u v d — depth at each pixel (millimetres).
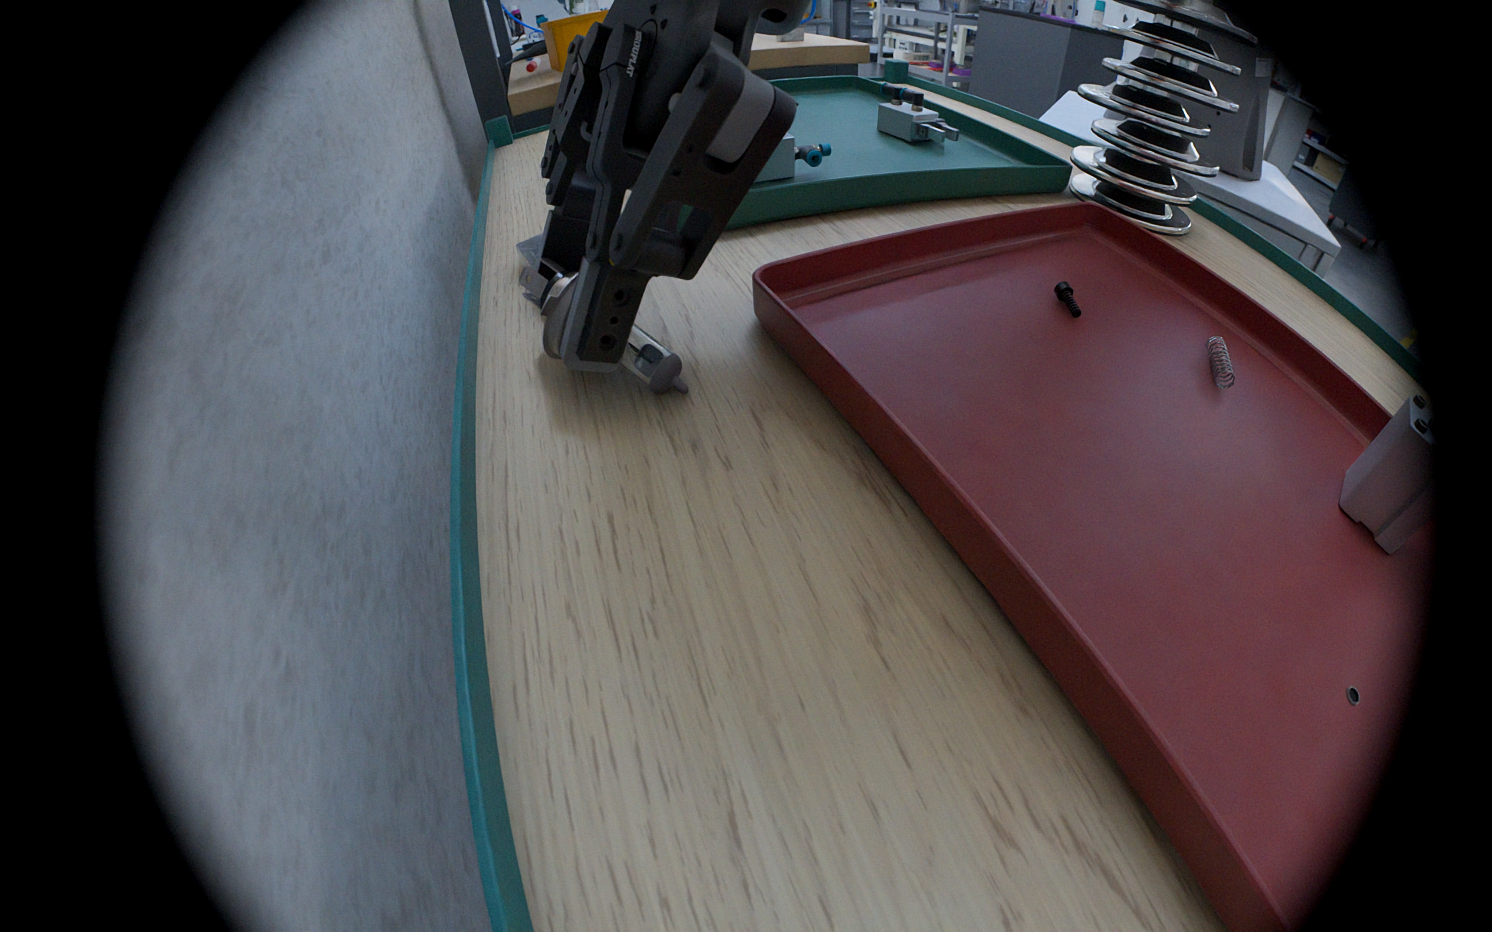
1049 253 249
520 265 267
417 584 207
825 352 164
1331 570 124
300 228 160
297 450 141
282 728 99
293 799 92
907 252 228
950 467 157
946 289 222
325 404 165
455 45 638
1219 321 213
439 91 476
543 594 138
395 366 244
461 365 189
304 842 89
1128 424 167
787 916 90
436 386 304
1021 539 139
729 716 117
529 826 101
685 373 194
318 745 110
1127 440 162
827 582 138
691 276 142
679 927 89
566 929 88
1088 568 132
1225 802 90
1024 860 93
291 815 89
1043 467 155
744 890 94
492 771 104
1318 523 135
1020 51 1852
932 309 212
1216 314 215
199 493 91
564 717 117
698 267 140
